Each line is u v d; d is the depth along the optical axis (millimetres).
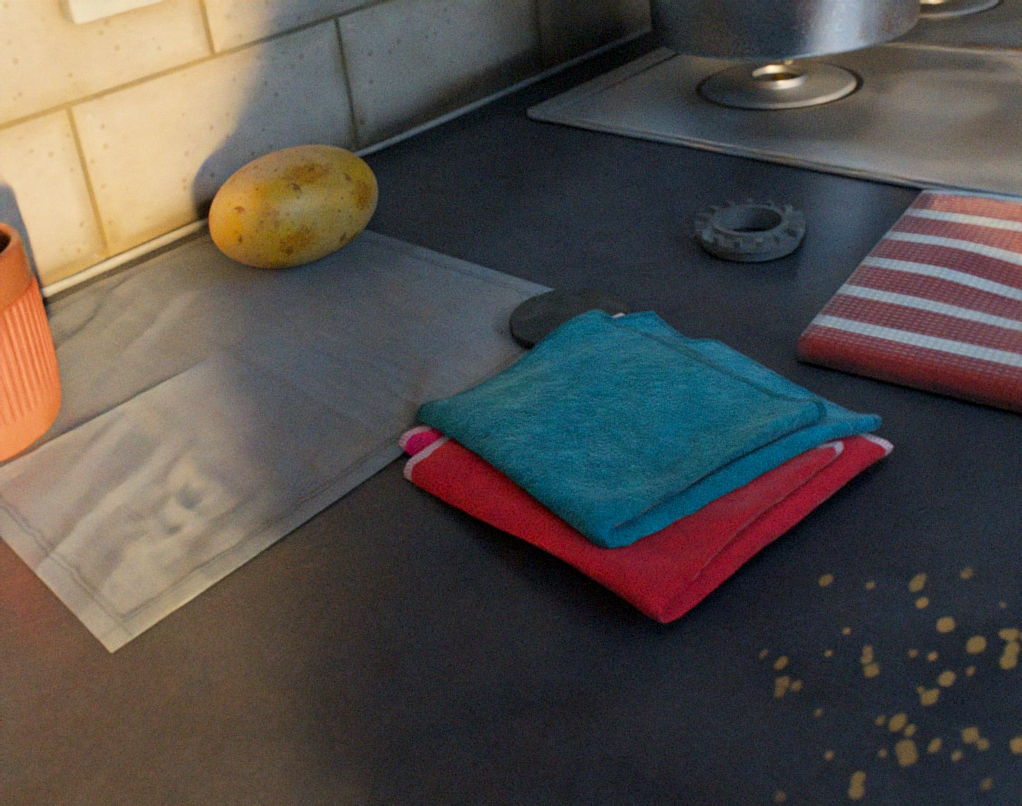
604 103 802
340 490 424
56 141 625
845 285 492
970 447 396
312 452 451
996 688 301
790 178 639
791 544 364
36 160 619
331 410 477
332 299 577
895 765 284
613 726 308
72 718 339
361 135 781
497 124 803
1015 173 594
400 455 441
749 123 722
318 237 591
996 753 284
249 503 425
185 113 678
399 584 373
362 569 382
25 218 621
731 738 299
